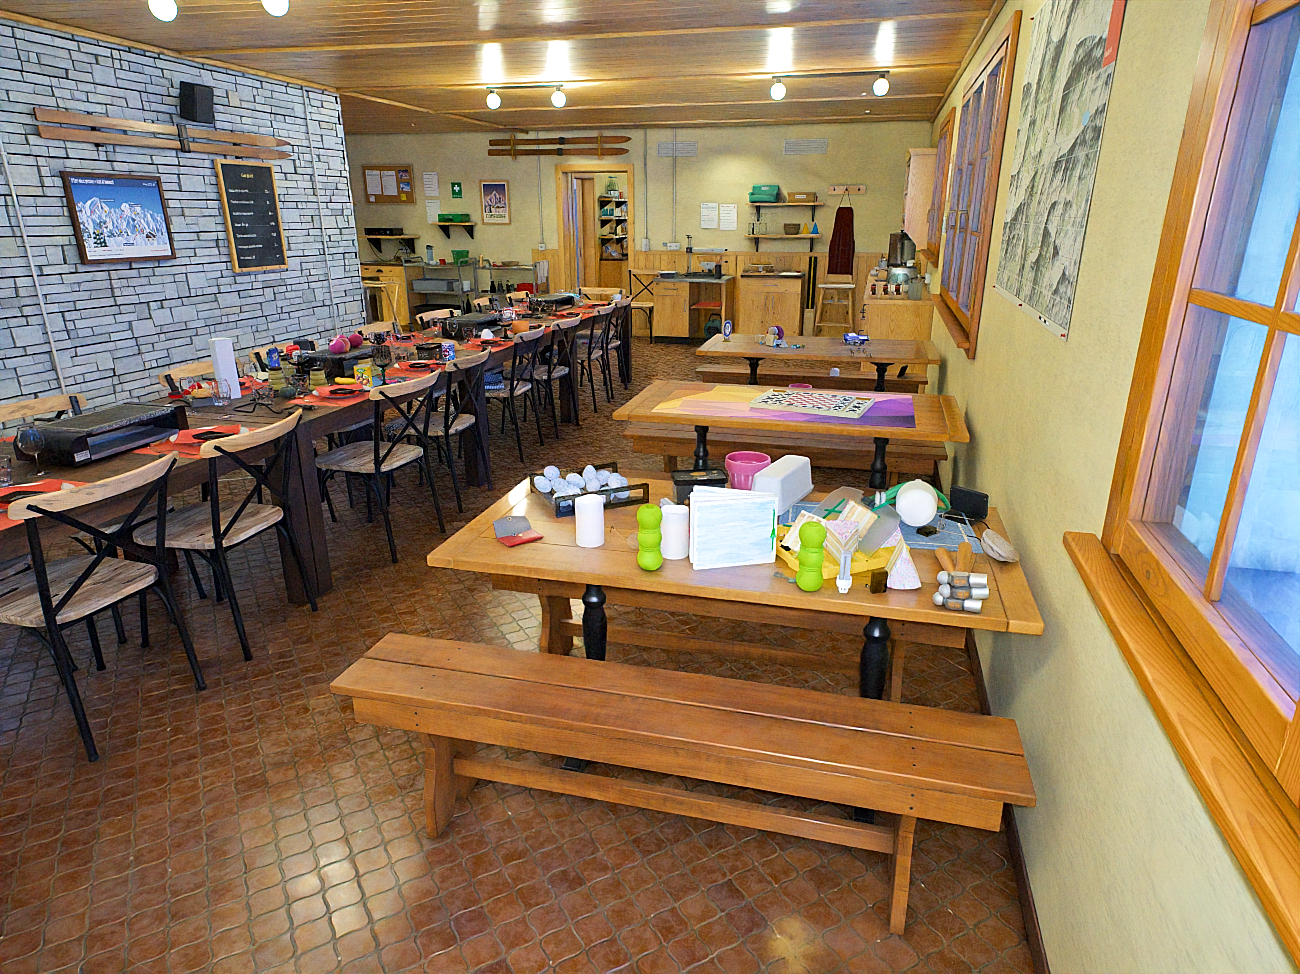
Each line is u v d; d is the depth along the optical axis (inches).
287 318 253.48
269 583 144.80
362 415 149.01
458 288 422.22
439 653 87.70
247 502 117.95
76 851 85.36
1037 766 76.84
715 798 81.64
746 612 102.78
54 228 181.47
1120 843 53.72
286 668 118.12
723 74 233.92
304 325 261.11
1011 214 118.80
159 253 206.13
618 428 246.43
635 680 82.60
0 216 171.08
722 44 192.14
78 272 188.34
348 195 277.66
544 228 419.88
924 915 77.19
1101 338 67.43
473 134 414.08
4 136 170.10
